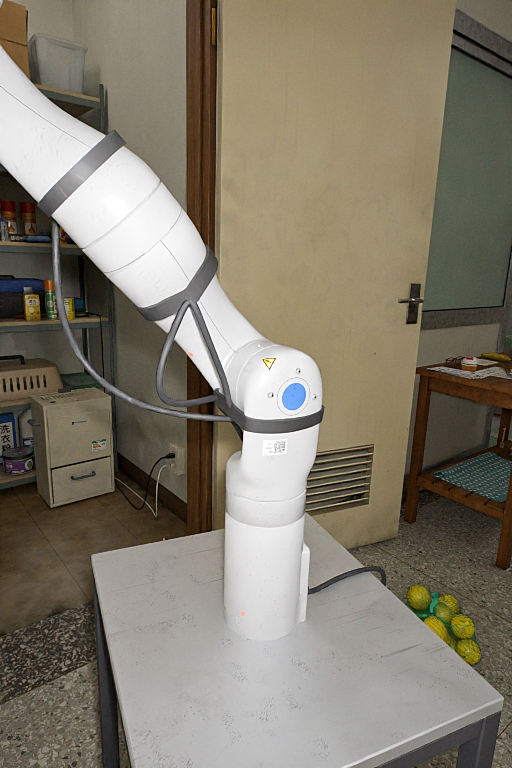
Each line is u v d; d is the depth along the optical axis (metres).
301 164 1.571
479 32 2.091
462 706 0.488
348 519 1.999
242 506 0.532
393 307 1.849
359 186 1.674
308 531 0.796
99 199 0.389
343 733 0.455
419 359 2.364
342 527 1.995
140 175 0.402
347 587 0.661
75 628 1.576
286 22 1.452
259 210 1.549
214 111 1.479
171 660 0.532
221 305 0.511
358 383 1.863
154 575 0.673
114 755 0.784
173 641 0.558
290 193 1.578
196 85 1.486
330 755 0.435
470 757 0.515
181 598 0.629
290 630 0.578
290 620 0.573
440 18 1.655
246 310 1.608
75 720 1.265
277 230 1.589
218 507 1.735
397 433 2.001
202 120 1.501
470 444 2.863
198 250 0.448
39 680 1.380
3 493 2.446
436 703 0.490
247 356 0.515
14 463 2.412
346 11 1.518
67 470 2.304
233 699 0.487
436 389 2.099
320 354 1.764
